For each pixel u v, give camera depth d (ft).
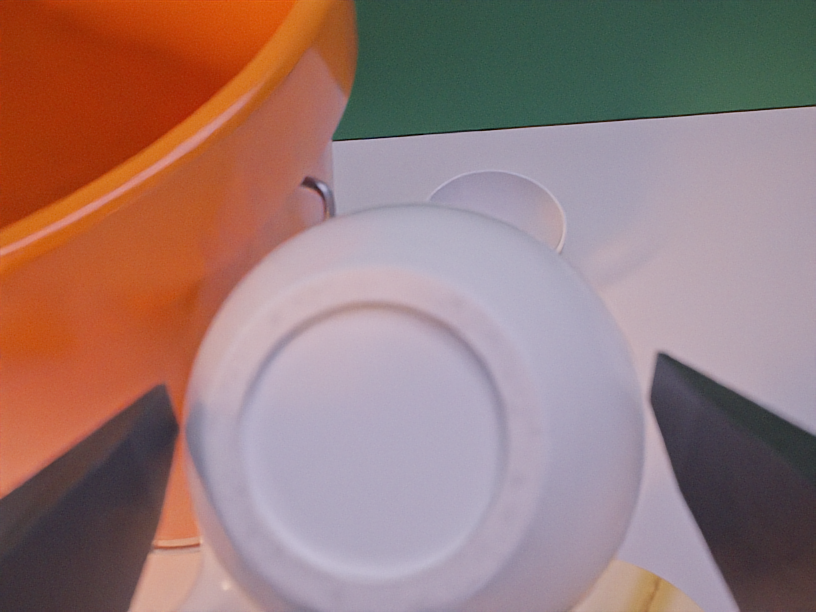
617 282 1.428
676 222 1.520
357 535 0.273
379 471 0.276
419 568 0.266
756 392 1.259
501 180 1.385
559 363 0.281
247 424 0.287
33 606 0.221
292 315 0.285
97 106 1.108
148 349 0.549
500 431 0.270
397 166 1.675
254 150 0.459
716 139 1.676
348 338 0.287
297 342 0.290
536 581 0.276
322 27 0.498
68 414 0.558
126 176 0.393
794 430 0.247
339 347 0.287
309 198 0.663
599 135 1.706
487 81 1.607
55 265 0.383
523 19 1.468
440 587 0.258
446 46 1.517
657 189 1.584
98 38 1.022
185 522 1.004
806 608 0.228
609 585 0.761
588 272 1.447
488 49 1.530
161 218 0.417
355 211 0.376
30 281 0.379
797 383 1.266
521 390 0.265
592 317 0.328
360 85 1.597
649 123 1.724
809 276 1.412
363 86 1.600
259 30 0.912
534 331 0.281
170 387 0.620
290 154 0.504
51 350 0.427
